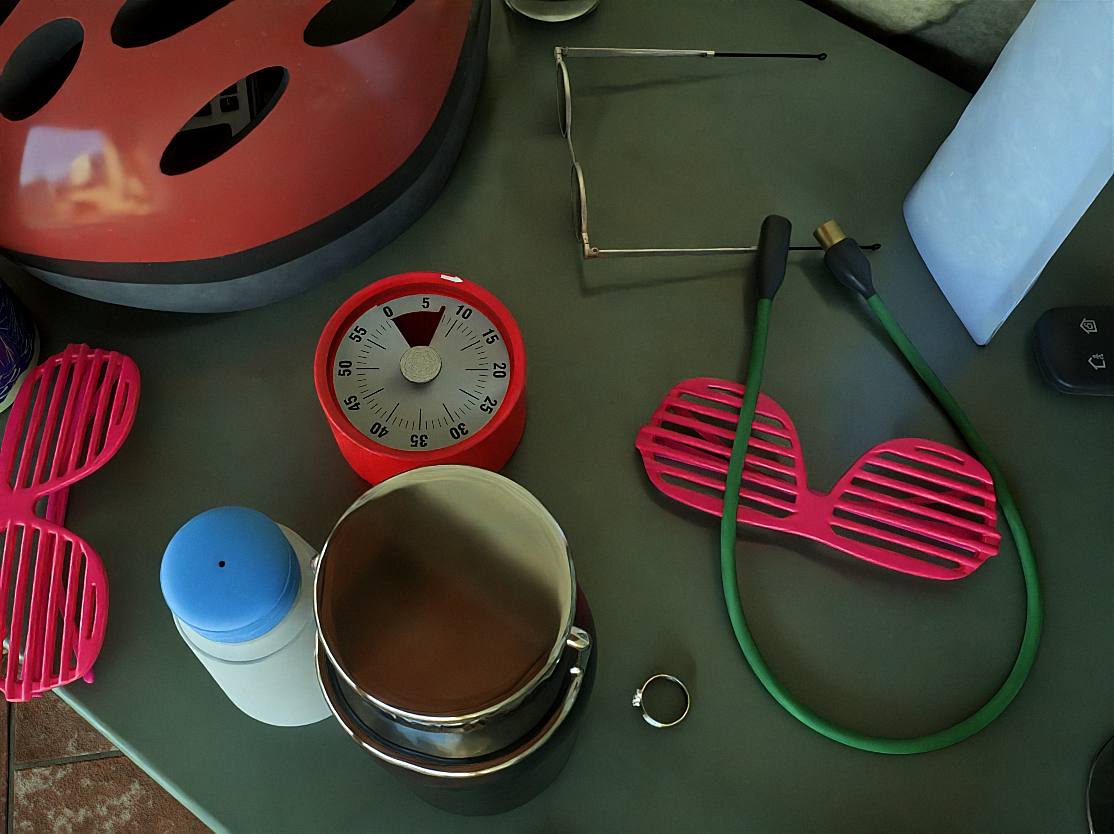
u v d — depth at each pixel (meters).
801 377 0.455
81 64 0.364
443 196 0.489
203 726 0.392
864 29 0.556
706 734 0.395
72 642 0.389
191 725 0.392
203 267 0.429
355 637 0.224
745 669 0.405
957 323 0.468
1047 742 0.395
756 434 0.444
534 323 0.463
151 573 0.415
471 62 0.470
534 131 0.505
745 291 0.472
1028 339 0.465
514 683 0.221
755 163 0.500
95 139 0.375
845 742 0.390
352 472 0.434
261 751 0.389
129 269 0.419
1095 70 0.342
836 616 0.414
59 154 0.376
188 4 0.534
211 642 0.321
